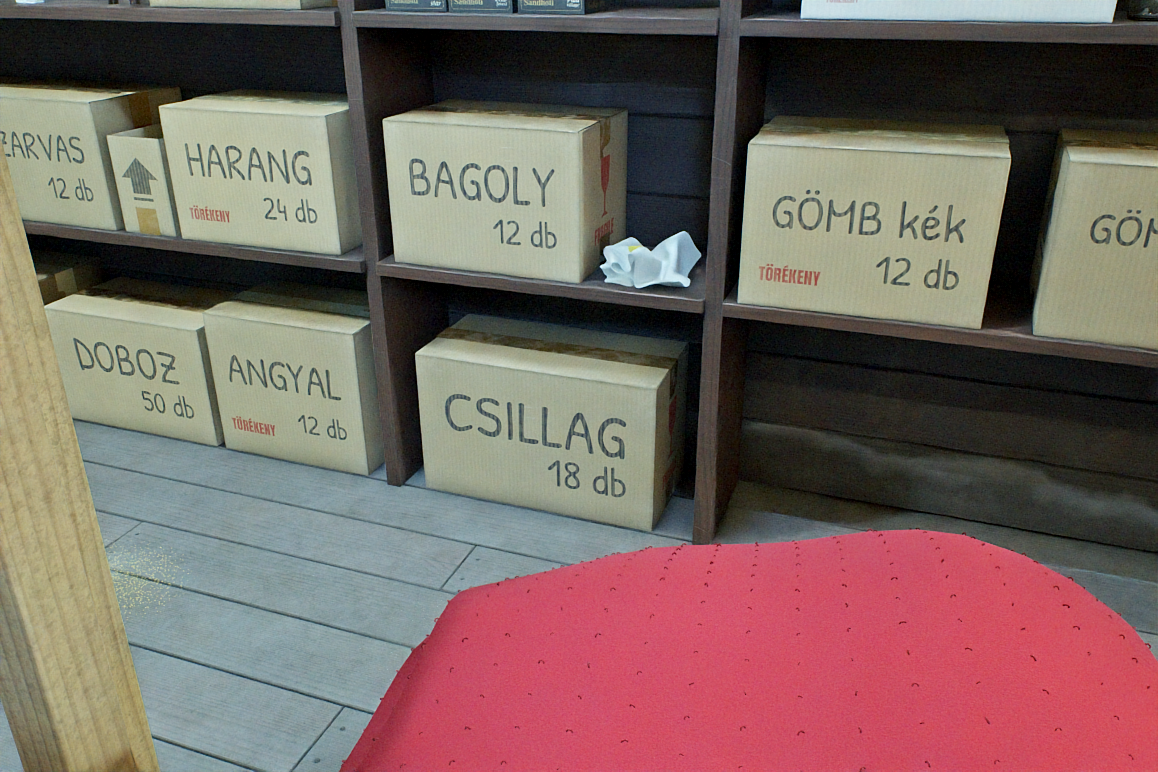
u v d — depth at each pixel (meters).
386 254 1.677
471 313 1.918
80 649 0.456
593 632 0.379
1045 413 1.593
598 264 1.605
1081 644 0.350
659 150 1.649
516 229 1.539
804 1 1.253
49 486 0.426
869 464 1.740
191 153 1.707
